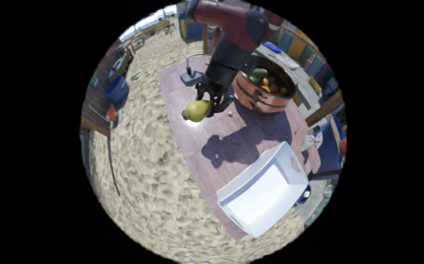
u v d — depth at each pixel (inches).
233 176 17.09
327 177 14.53
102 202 27.86
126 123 51.76
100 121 38.67
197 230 33.94
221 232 33.69
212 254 25.91
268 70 19.58
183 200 39.81
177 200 39.68
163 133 49.92
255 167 14.05
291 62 27.42
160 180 42.48
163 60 71.98
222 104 10.25
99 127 36.02
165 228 32.58
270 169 16.95
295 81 22.82
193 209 38.48
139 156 45.72
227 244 29.80
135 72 69.73
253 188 15.92
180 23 70.03
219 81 8.91
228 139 18.71
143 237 25.68
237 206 14.86
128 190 38.34
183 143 18.82
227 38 5.70
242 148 18.66
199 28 79.91
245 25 4.16
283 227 30.74
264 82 18.74
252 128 19.90
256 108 16.59
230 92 22.55
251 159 18.03
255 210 14.37
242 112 20.96
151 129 50.50
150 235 28.09
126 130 50.18
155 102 55.89
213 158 18.08
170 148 47.57
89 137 46.52
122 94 54.12
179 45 82.54
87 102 22.22
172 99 21.88
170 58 72.36
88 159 38.65
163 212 36.61
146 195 38.90
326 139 16.72
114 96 47.46
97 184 33.09
